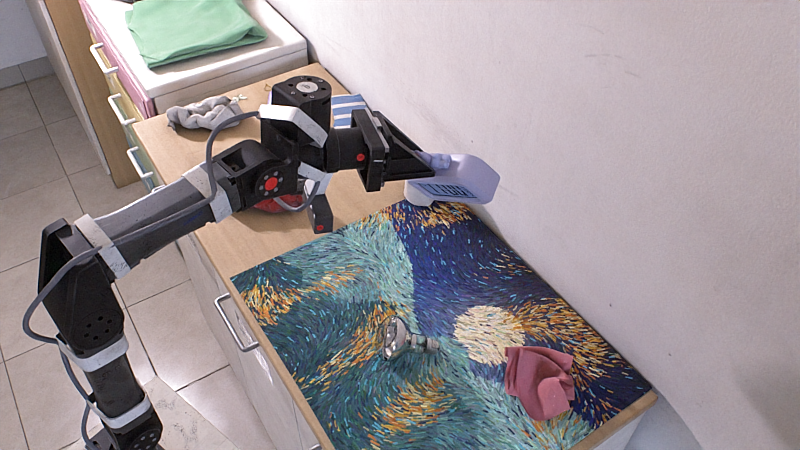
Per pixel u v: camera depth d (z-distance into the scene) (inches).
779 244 31.74
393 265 50.84
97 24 75.26
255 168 30.80
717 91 31.38
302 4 69.38
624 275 42.49
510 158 48.22
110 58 75.36
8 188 104.88
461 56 48.42
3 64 121.88
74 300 26.71
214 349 84.75
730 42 29.80
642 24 33.57
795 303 32.25
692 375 40.65
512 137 47.00
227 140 61.08
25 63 123.67
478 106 49.10
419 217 54.47
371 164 33.69
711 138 32.72
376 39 58.52
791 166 29.62
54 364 82.71
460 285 49.60
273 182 31.61
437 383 43.78
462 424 41.76
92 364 30.07
